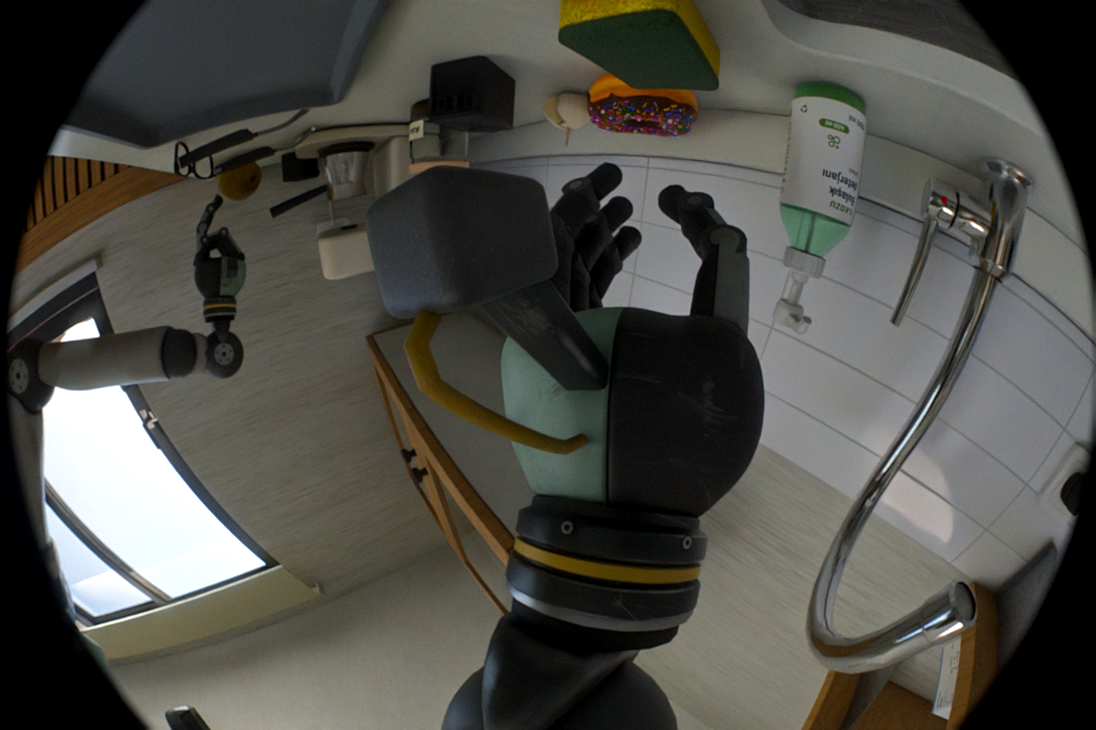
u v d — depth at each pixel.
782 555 0.345
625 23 0.083
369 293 0.722
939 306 0.141
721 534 0.433
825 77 0.095
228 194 0.267
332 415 0.774
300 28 0.068
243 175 0.265
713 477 0.073
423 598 1.141
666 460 0.070
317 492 0.812
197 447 0.478
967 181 0.073
